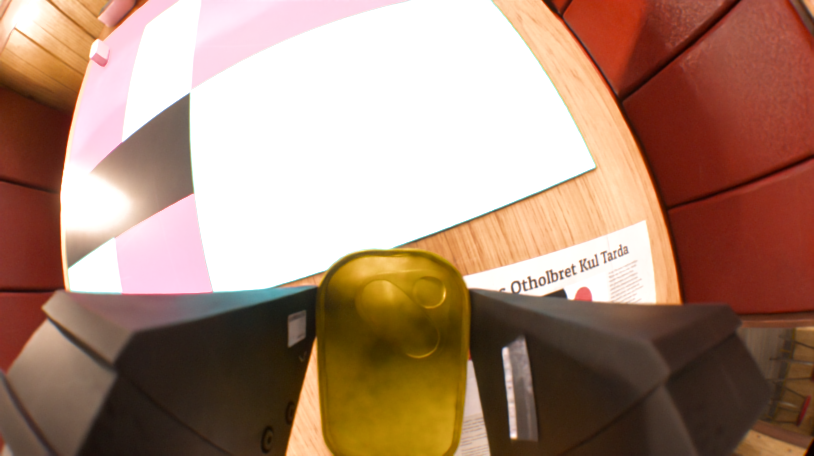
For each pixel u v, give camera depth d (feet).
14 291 0.622
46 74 0.939
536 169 0.594
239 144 0.661
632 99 1.425
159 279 0.612
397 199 0.605
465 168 0.606
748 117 0.525
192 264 0.612
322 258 0.593
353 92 0.661
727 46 0.497
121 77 0.805
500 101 0.631
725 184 0.810
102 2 0.914
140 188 0.672
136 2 0.982
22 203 0.847
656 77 1.142
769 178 0.453
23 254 0.787
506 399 0.172
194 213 0.637
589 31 1.531
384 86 0.658
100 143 0.742
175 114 0.708
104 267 0.636
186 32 0.793
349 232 0.599
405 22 0.697
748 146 0.575
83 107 0.824
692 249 1.155
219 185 0.645
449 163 0.611
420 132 0.629
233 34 0.751
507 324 0.197
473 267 0.572
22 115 0.815
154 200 0.658
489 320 0.240
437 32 0.683
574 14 1.580
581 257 0.553
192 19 0.808
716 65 0.635
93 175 0.716
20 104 0.768
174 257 0.620
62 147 1.363
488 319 0.243
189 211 0.639
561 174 0.587
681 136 1.097
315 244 0.599
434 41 0.677
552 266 0.556
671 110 1.115
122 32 0.908
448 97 0.641
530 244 0.570
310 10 0.737
